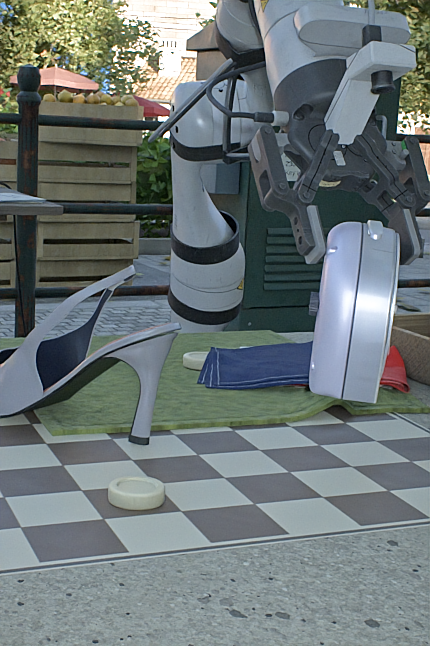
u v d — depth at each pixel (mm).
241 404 883
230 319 1299
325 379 725
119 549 588
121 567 566
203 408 864
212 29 2701
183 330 1306
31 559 569
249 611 524
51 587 538
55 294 3218
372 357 714
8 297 3156
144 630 499
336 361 718
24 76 3031
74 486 682
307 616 522
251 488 696
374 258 717
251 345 1115
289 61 795
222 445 784
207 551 593
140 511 646
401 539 626
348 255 718
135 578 554
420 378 1009
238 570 570
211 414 848
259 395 915
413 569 585
